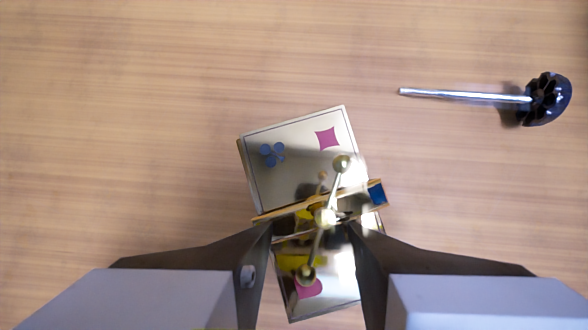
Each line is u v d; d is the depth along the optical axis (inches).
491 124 6.48
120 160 6.71
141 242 6.46
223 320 2.07
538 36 6.69
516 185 6.30
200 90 6.84
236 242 3.29
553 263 6.09
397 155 6.48
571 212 6.19
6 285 6.46
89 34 7.12
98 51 7.06
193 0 7.12
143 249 6.44
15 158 6.81
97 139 6.79
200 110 6.78
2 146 6.86
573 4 6.75
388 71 6.72
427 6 6.88
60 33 7.15
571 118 6.43
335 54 6.82
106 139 6.78
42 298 6.40
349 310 6.13
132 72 6.96
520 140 6.42
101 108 6.88
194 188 6.56
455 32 6.77
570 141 6.37
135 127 6.79
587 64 6.56
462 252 6.18
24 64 7.09
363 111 6.63
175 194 6.56
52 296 6.39
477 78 6.62
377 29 6.85
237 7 7.06
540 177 6.31
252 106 6.74
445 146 6.46
